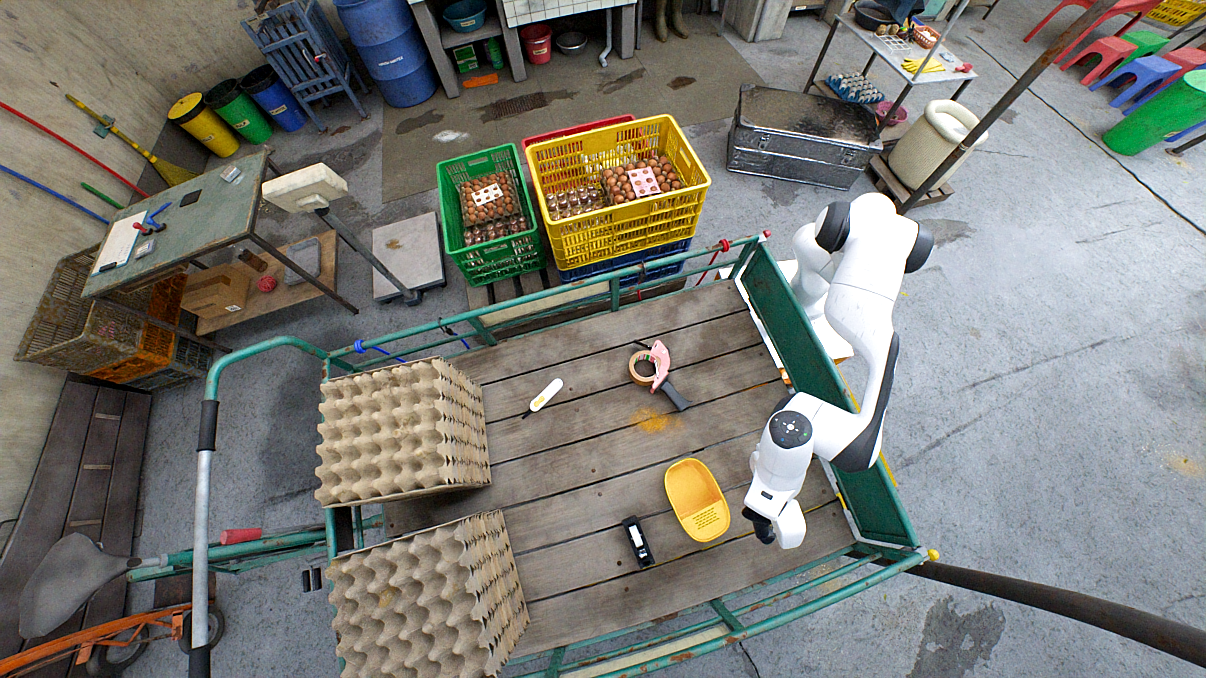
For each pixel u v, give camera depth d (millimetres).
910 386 1669
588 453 1076
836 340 1239
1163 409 1511
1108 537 1318
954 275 1889
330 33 2364
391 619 663
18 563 1175
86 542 706
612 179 1471
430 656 603
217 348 1867
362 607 664
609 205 1533
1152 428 1480
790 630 1321
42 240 1493
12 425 1270
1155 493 1369
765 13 2601
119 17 1865
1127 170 2180
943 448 1544
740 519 982
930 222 2041
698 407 1111
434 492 907
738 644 1317
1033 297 1809
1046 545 1335
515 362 1200
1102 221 1996
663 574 940
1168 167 2166
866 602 1334
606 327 1231
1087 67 2695
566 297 1116
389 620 659
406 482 749
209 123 2435
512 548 985
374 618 631
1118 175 2154
